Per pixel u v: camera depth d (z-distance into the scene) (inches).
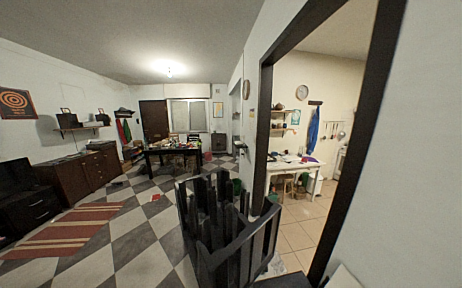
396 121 11.08
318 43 61.83
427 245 9.11
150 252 44.98
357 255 14.53
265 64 45.86
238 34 57.32
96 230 52.64
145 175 110.65
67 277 35.21
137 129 153.62
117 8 39.86
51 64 66.91
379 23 11.74
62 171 62.67
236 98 160.83
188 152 102.32
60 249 43.24
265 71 46.53
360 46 61.80
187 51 72.48
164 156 164.48
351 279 13.25
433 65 8.71
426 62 9.04
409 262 10.07
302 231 53.71
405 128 10.47
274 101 75.94
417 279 9.54
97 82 98.61
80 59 72.75
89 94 91.57
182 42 62.93
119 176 107.10
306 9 21.64
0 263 37.13
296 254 44.02
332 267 17.99
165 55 75.91
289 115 79.61
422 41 9.16
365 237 13.74
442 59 8.28
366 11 40.47
